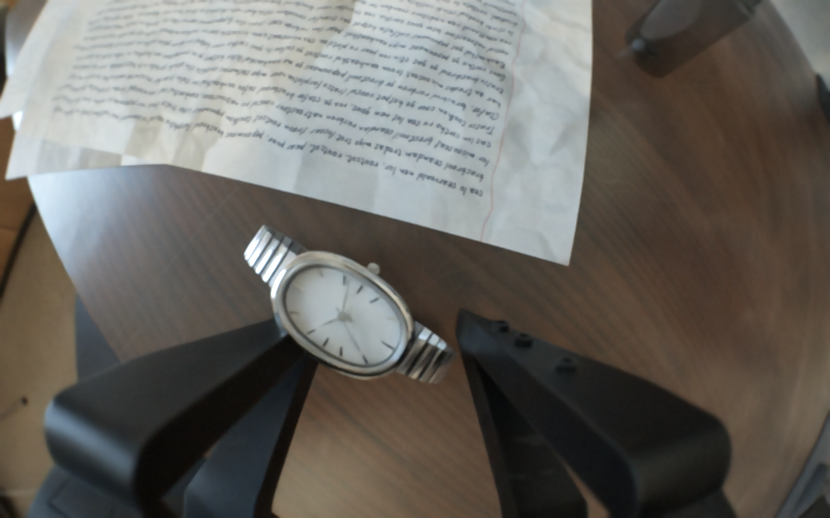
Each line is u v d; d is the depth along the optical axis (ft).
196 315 0.344
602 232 0.408
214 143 0.351
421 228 0.380
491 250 0.388
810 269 0.500
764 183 0.474
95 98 0.327
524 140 0.397
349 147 0.371
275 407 0.219
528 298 0.391
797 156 0.516
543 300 0.393
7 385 1.967
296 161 0.364
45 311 2.219
